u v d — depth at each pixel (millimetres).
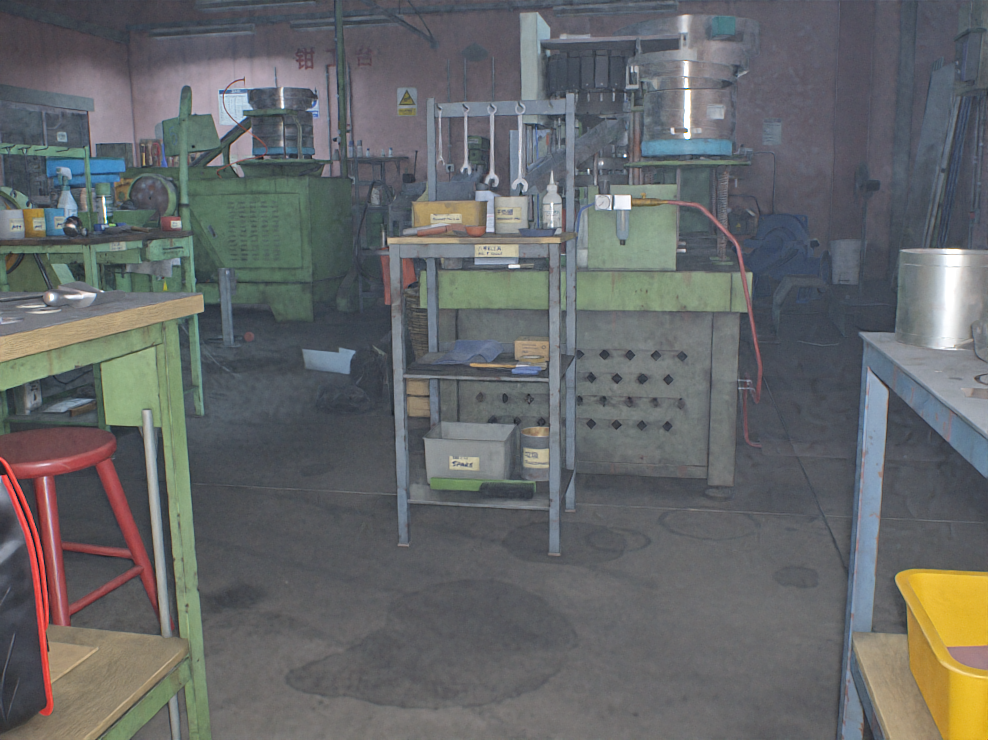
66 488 3029
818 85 9676
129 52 11091
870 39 9451
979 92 6941
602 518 2698
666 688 1757
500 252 2311
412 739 1601
